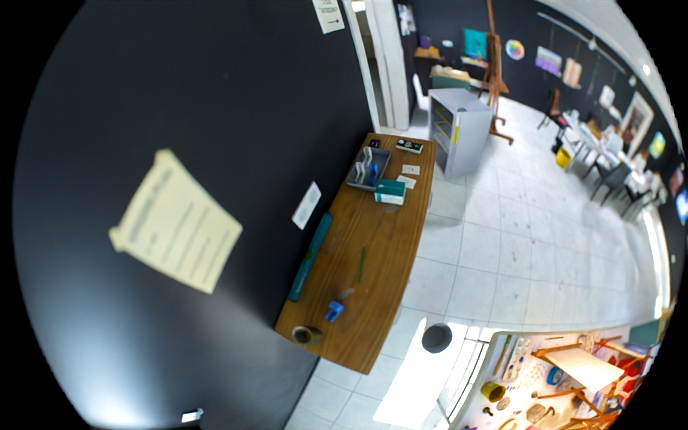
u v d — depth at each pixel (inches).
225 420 11.48
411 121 100.53
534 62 57.66
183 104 8.70
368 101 40.97
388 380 40.77
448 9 63.31
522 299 41.04
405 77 75.02
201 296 13.56
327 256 30.51
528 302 39.31
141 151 6.58
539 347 14.81
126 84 3.23
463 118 48.63
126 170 5.69
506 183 66.40
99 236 3.75
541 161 66.23
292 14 13.22
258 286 21.98
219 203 15.18
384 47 58.21
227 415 12.40
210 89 10.42
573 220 44.14
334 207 35.20
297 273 27.91
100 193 3.75
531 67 63.37
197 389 9.62
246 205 18.55
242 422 14.97
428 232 65.15
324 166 31.37
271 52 14.24
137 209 7.09
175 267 10.79
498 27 54.23
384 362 44.85
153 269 8.57
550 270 40.70
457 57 99.30
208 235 14.32
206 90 10.11
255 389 20.54
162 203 9.32
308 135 25.47
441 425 24.57
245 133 15.98
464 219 63.98
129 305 5.54
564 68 38.66
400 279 26.12
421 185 33.69
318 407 37.37
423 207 31.32
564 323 26.10
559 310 30.42
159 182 8.76
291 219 26.48
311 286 28.31
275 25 12.41
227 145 14.45
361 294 26.20
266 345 24.09
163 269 9.54
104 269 3.89
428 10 71.57
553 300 34.10
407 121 90.55
